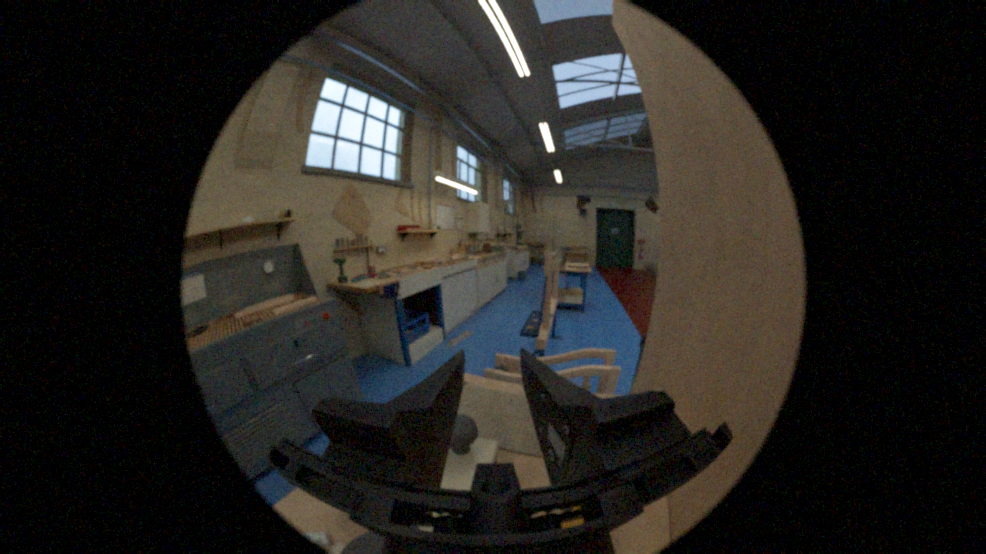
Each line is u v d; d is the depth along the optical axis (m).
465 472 0.175
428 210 3.210
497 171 5.753
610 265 9.007
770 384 0.055
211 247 0.550
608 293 4.558
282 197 1.134
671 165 0.275
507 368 1.416
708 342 0.184
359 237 2.068
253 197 0.858
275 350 0.733
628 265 8.675
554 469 0.063
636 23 0.129
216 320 0.570
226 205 0.621
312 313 1.011
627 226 8.343
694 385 0.194
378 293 1.569
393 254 2.610
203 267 0.485
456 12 1.153
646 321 2.861
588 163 7.993
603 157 7.677
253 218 0.845
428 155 2.992
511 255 6.101
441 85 2.706
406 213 2.741
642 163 7.070
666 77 0.167
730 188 0.127
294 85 0.749
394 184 2.417
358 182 1.920
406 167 2.708
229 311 0.737
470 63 2.317
